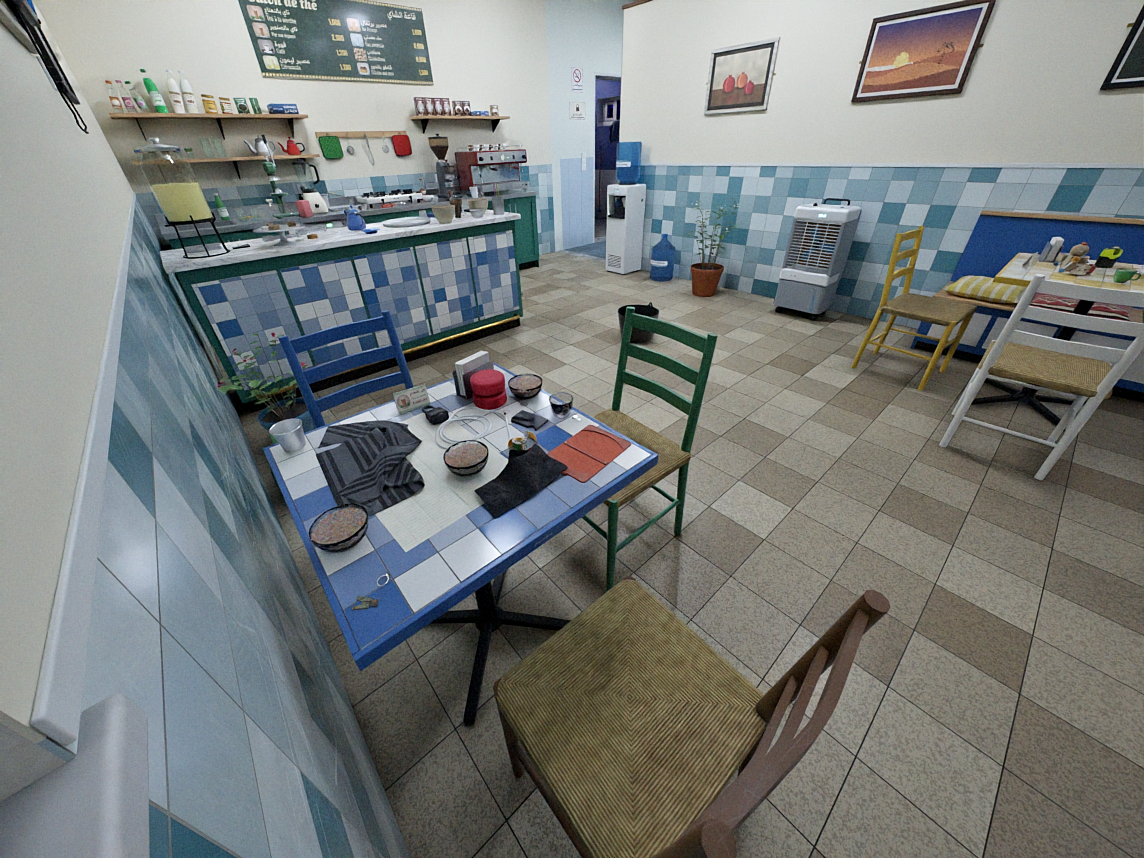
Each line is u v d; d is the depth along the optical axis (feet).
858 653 4.264
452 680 4.179
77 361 1.418
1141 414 7.578
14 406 0.926
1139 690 3.901
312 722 2.189
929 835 3.146
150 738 0.831
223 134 11.641
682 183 14.626
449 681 4.172
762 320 12.100
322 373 4.886
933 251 10.387
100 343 1.771
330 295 8.700
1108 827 3.149
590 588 4.992
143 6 10.081
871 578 4.976
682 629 3.031
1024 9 8.110
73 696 0.661
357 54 12.980
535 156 18.258
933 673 4.083
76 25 9.582
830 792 3.371
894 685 4.006
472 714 3.861
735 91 12.306
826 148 11.227
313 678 2.804
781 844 3.132
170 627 1.143
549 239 20.426
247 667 1.605
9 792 0.598
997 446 6.956
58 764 0.625
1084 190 8.367
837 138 10.974
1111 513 5.680
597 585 5.023
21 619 0.661
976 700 3.878
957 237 9.976
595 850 2.107
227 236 11.207
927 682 4.018
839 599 4.766
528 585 5.055
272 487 6.713
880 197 10.765
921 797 3.327
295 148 12.498
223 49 11.179
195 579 1.515
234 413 7.828
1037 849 3.066
